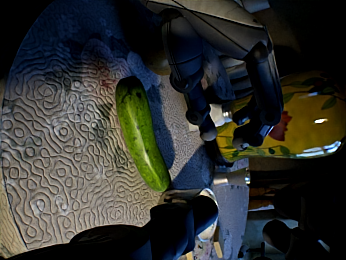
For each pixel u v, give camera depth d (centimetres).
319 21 73.8
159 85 38.1
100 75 27.1
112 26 30.6
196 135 45.8
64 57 22.8
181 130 41.1
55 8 22.5
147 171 27.1
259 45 12.9
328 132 33.3
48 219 17.6
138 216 27.5
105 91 27.4
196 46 14.4
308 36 79.9
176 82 17.0
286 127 37.7
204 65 58.3
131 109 25.6
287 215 8.7
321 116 33.3
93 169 23.5
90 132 24.2
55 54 21.8
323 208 6.5
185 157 40.4
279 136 39.2
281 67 83.8
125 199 26.4
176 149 38.4
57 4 22.8
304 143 36.5
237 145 18.2
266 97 14.5
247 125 19.7
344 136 33.4
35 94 19.2
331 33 74.6
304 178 79.7
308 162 95.7
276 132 39.4
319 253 6.7
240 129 20.1
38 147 18.6
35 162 18.0
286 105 37.6
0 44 43.2
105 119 26.5
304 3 71.8
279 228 9.6
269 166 108.4
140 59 35.0
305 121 35.1
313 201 7.3
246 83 87.9
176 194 30.8
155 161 27.1
